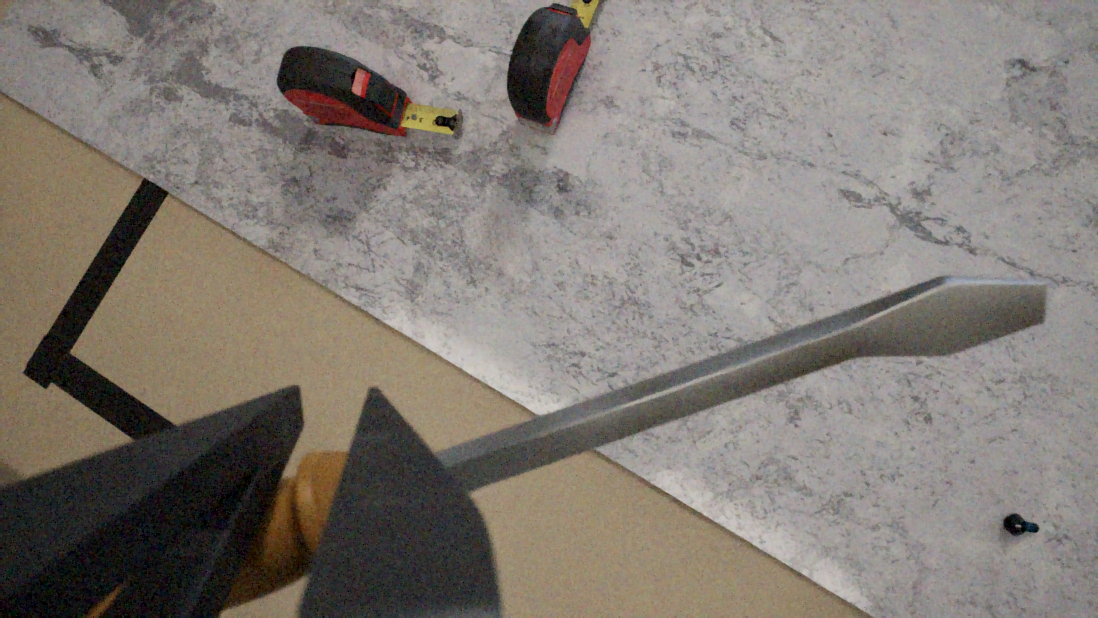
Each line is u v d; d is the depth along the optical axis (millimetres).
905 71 450
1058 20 441
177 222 512
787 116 457
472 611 63
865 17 459
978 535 404
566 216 468
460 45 498
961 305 126
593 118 476
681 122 467
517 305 464
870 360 427
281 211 499
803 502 420
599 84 479
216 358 492
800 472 423
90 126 533
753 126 459
